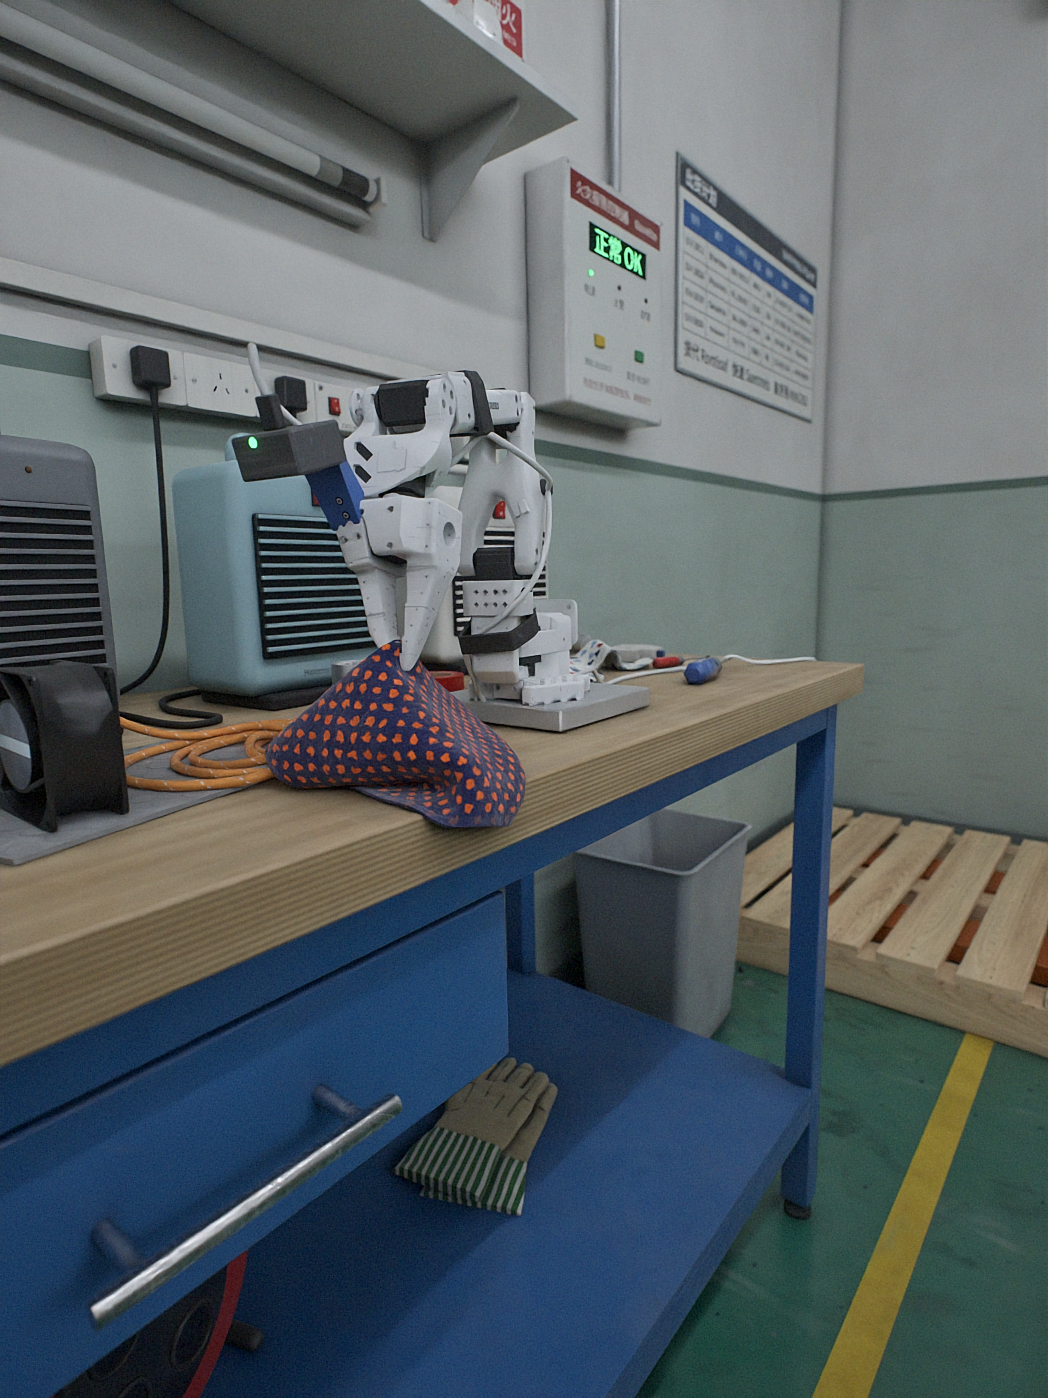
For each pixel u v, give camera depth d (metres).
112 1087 0.327
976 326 2.316
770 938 1.828
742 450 2.145
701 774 0.732
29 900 0.314
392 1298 0.787
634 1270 0.813
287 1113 0.397
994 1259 1.064
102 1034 0.319
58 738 0.381
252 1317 0.770
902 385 2.463
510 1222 0.877
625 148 1.594
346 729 0.443
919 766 2.589
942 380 2.391
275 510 0.751
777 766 2.555
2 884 0.331
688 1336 0.966
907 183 2.377
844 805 2.759
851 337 2.537
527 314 1.403
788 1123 1.024
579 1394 0.691
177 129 0.872
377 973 0.437
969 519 2.397
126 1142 0.333
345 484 0.446
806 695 0.864
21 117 0.783
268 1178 0.346
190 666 0.797
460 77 1.024
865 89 2.413
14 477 0.578
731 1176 0.936
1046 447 2.249
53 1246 0.313
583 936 1.522
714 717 0.686
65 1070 0.309
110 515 0.881
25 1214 0.304
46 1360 0.315
